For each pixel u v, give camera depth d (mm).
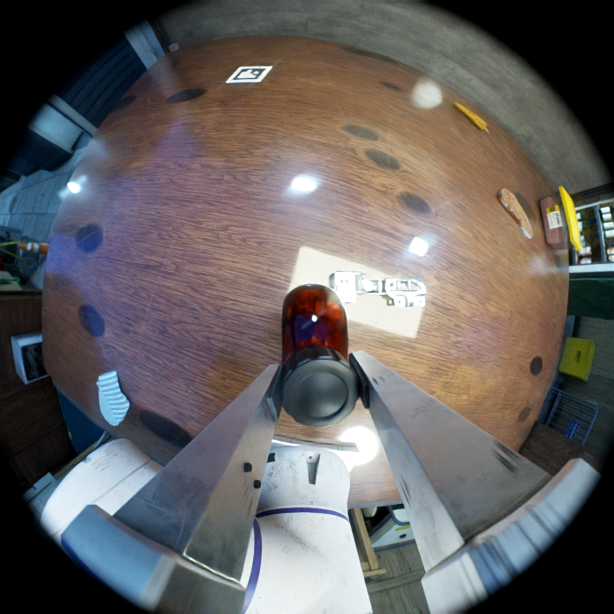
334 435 299
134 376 273
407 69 229
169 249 258
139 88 190
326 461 256
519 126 197
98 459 70
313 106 243
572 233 183
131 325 265
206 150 244
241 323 275
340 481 236
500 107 188
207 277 266
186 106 224
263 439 54
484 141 260
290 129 248
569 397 1144
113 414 264
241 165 252
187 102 222
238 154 249
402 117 251
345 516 178
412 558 682
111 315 260
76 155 824
